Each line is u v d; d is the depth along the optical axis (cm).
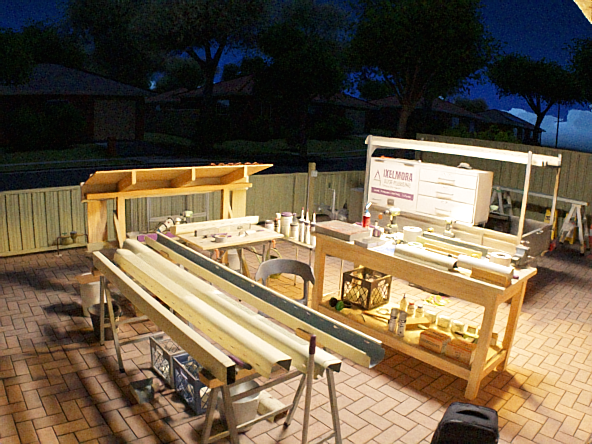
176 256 319.7
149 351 333.6
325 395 292.4
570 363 325.4
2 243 505.9
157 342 295.1
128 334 357.5
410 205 527.0
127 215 623.9
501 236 440.8
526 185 414.3
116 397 267.0
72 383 273.7
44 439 210.8
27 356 296.0
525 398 280.7
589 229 742.0
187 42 2366.9
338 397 290.5
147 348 337.9
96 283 372.7
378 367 332.1
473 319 424.6
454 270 298.1
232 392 265.0
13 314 361.2
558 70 2163.1
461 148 548.9
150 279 268.7
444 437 198.9
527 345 364.2
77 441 216.3
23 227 521.9
